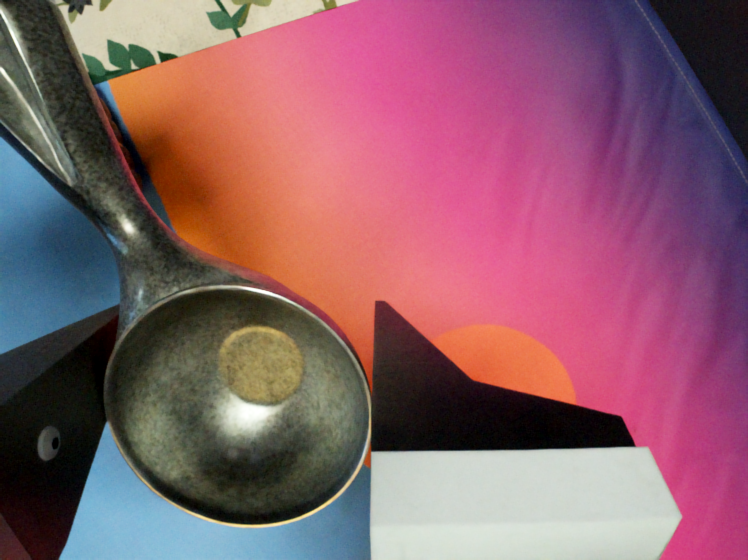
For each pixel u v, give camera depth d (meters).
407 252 0.270
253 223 0.267
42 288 0.263
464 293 0.271
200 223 0.266
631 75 0.273
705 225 0.276
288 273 0.268
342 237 0.269
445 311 0.271
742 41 0.234
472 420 0.079
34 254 0.263
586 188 0.273
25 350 0.101
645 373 0.276
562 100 0.272
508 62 0.270
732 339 0.277
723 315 0.277
